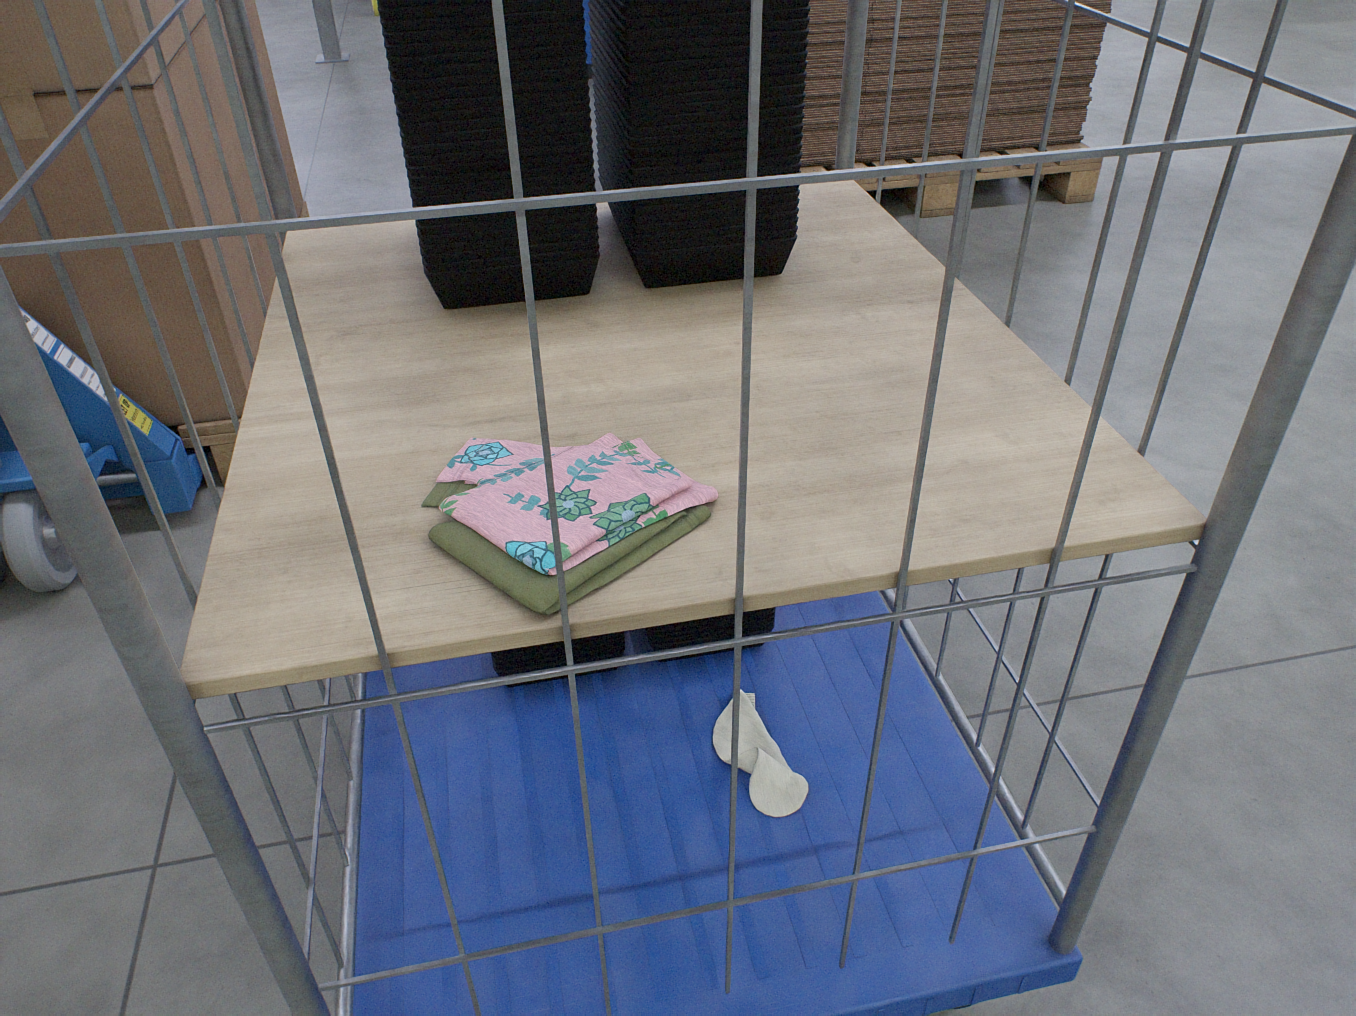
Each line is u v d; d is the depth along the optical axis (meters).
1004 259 2.818
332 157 3.612
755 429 0.804
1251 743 1.454
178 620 1.693
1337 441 2.070
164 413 1.890
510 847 1.111
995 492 0.732
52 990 1.189
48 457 0.474
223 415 1.918
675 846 1.109
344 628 0.628
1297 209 3.082
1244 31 4.939
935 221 3.048
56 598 1.742
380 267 1.066
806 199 1.206
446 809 1.152
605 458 0.748
